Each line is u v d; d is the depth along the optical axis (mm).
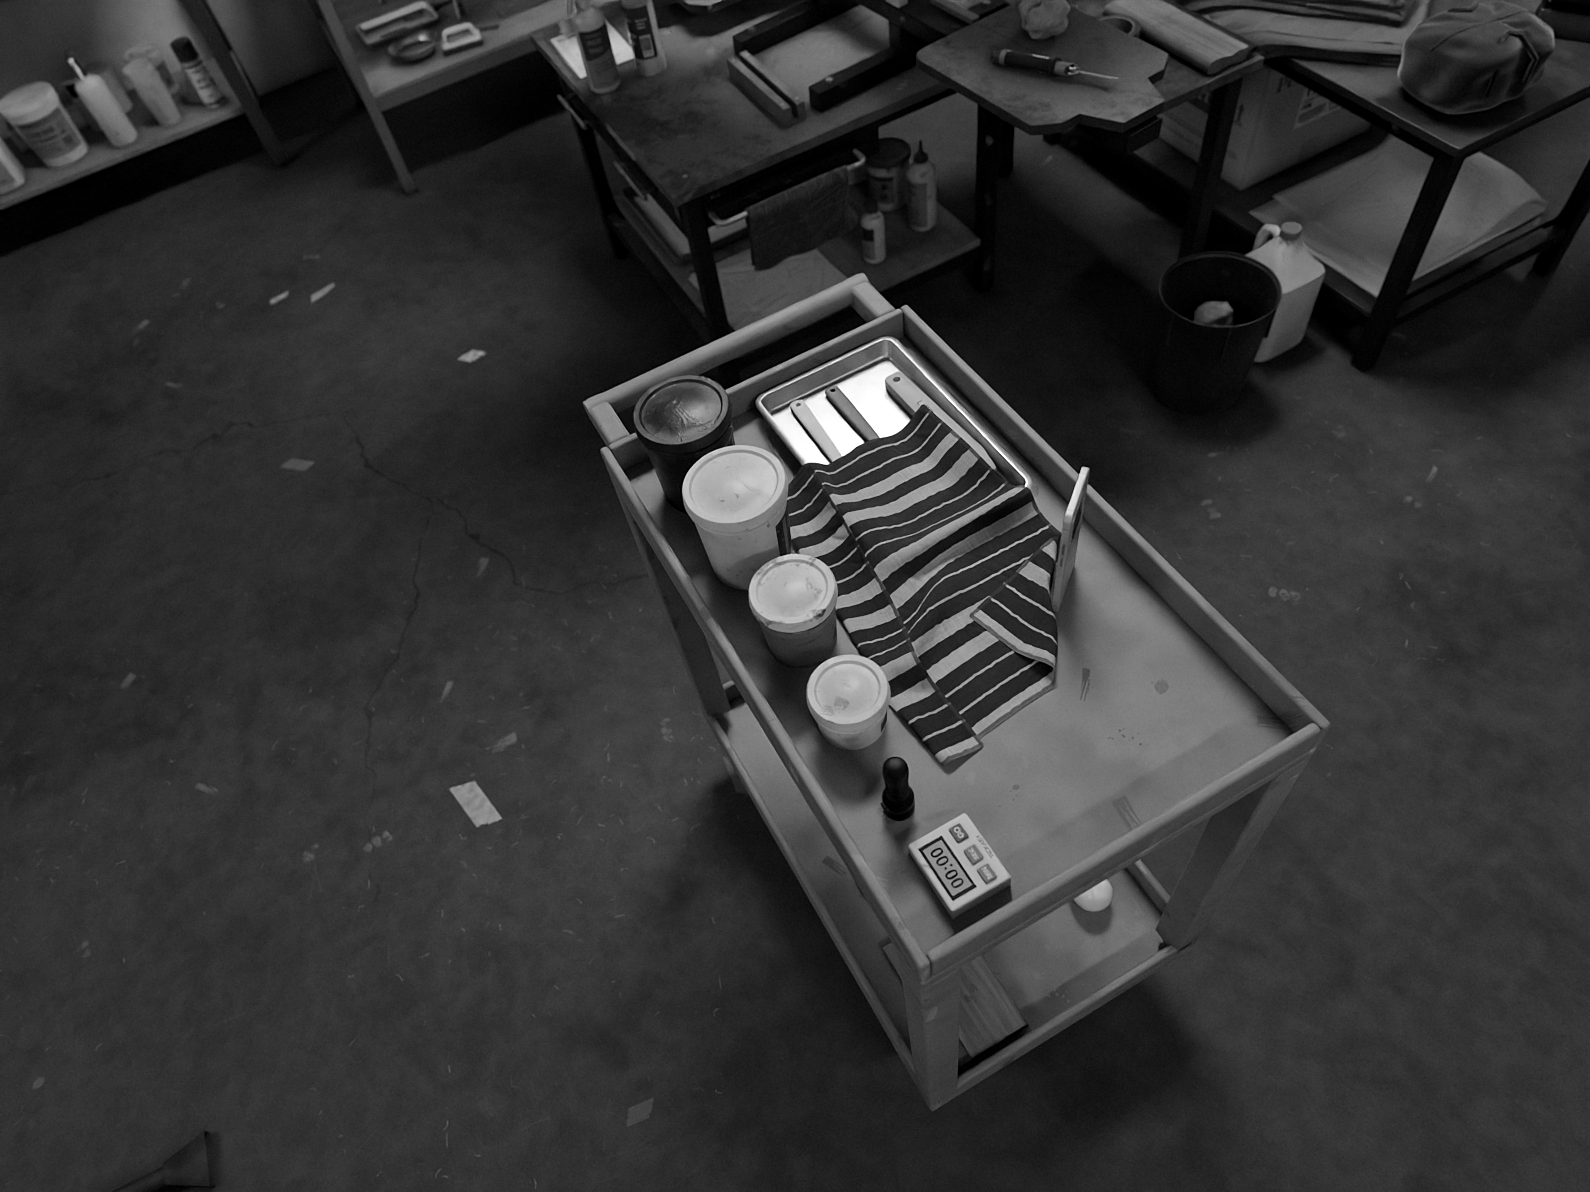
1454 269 2289
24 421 2897
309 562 2445
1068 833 1016
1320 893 1721
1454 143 1895
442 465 2569
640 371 2665
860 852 987
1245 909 1722
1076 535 1117
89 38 3443
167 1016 1864
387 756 2113
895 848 1031
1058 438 2351
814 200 2097
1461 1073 1548
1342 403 2299
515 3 3240
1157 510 2202
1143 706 1081
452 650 2243
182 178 3535
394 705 2182
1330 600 2026
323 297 3033
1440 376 2305
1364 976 1641
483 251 3054
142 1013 1874
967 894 975
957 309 2637
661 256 2651
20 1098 1815
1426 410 2257
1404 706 1884
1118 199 2798
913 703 1114
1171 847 1797
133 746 2212
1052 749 1068
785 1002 1736
